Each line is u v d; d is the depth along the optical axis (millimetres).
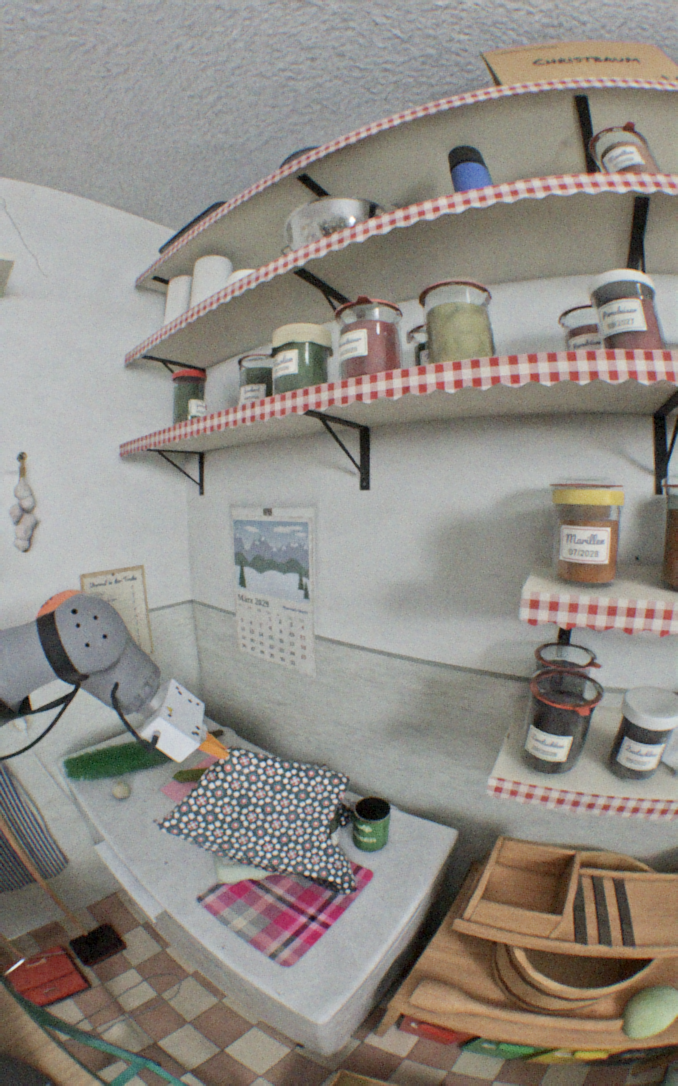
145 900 408
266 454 973
